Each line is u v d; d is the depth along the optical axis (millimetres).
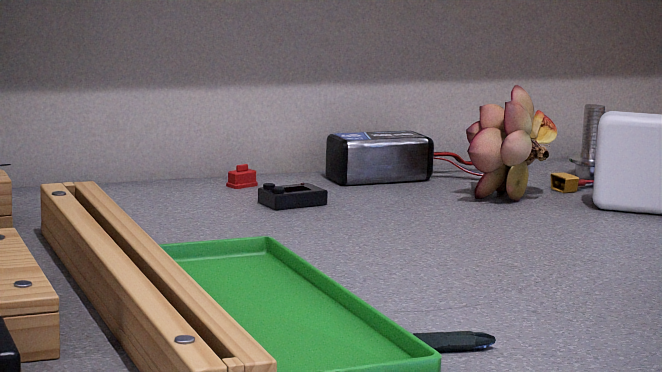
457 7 936
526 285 649
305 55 895
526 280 658
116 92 846
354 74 914
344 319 572
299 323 565
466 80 953
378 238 733
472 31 946
